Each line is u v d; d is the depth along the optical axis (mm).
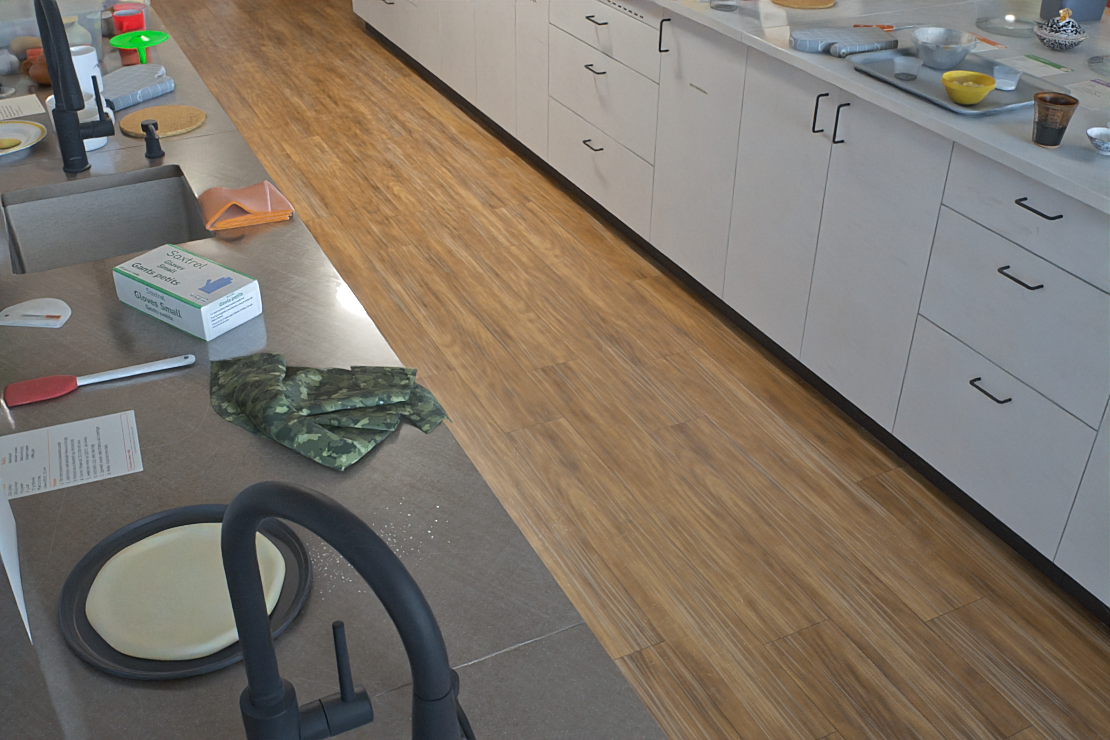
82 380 1594
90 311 1783
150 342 1703
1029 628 2448
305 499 762
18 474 1423
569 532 2716
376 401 1549
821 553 2656
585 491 2850
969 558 2642
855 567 2615
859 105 2705
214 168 2287
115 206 2301
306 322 1757
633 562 2627
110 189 2280
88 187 2254
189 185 2218
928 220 2585
